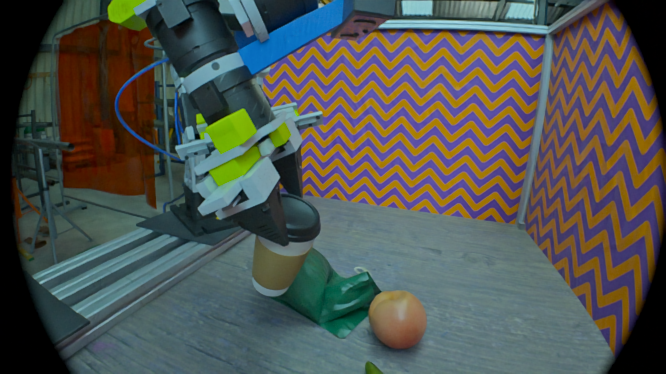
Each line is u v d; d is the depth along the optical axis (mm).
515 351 372
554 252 619
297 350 371
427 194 930
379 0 185
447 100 851
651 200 324
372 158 957
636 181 366
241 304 454
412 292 512
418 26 811
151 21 198
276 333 398
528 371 336
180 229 606
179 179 4320
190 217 649
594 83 507
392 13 189
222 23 219
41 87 4239
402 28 837
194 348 356
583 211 519
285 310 448
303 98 982
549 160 708
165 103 1936
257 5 208
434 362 358
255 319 423
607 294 399
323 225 792
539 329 414
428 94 863
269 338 388
